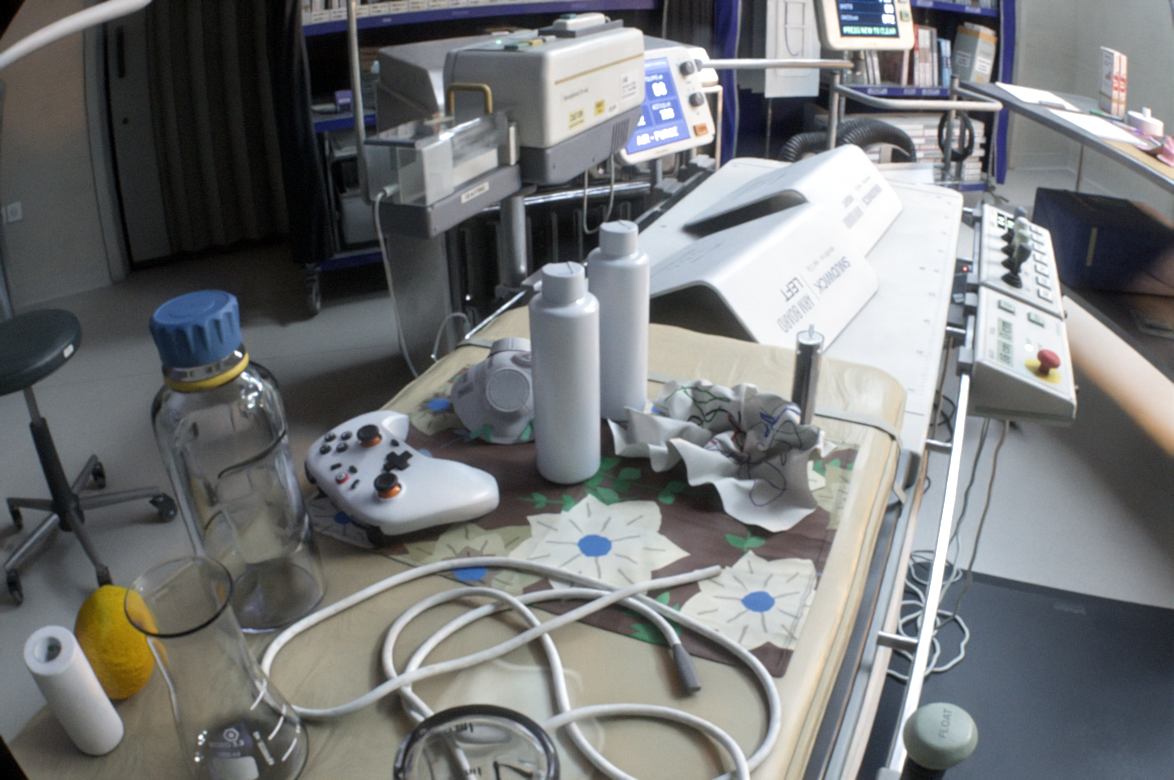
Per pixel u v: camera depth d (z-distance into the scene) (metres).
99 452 2.235
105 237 3.274
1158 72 3.888
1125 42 4.164
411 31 3.300
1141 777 1.206
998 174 3.868
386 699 0.486
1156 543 1.850
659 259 1.304
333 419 2.407
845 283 1.150
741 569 0.590
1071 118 2.186
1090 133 2.025
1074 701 1.438
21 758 0.381
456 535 0.623
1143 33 3.916
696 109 1.634
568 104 1.098
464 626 0.543
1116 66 2.291
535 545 0.613
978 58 3.619
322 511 0.645
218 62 3.231
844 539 0.619
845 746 0.586
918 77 3.564
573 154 1.149
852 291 1.152
